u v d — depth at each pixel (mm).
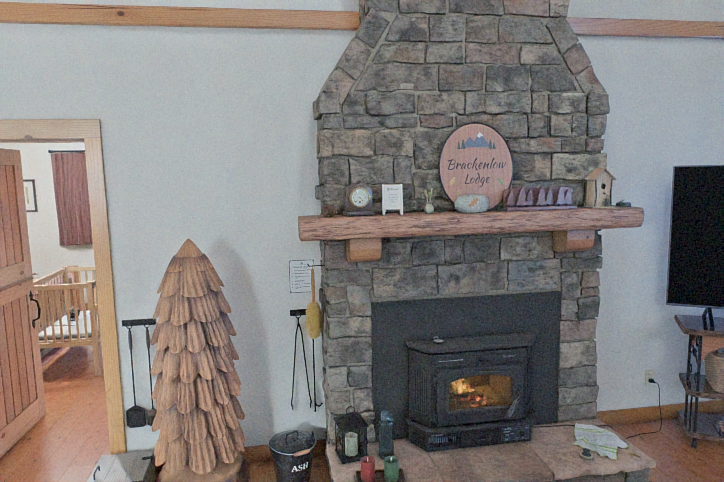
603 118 3051
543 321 3150
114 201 3053
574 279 3157
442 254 2994
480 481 2655
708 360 3471
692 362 3817
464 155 2903
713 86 3578
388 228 2714
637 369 3751
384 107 2838
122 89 2988
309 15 3059
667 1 3451
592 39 3400
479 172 2919
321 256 3224
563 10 2945
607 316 3661
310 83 3150
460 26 2859
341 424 2854
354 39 2775
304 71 3136
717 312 3800
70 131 2953
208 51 3037
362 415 3028
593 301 3185
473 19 2872
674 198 3478
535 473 2715
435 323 3041
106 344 3123
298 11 3046
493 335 3083
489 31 2896
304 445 3061
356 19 3104
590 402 3284
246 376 3303
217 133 3099
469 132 2904
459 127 2891
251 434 3353
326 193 2861
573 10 3356
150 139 3044
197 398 2736
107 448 3582
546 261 3109
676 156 3597
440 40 2853
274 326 3293
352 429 2828
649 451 3402
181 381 2726
